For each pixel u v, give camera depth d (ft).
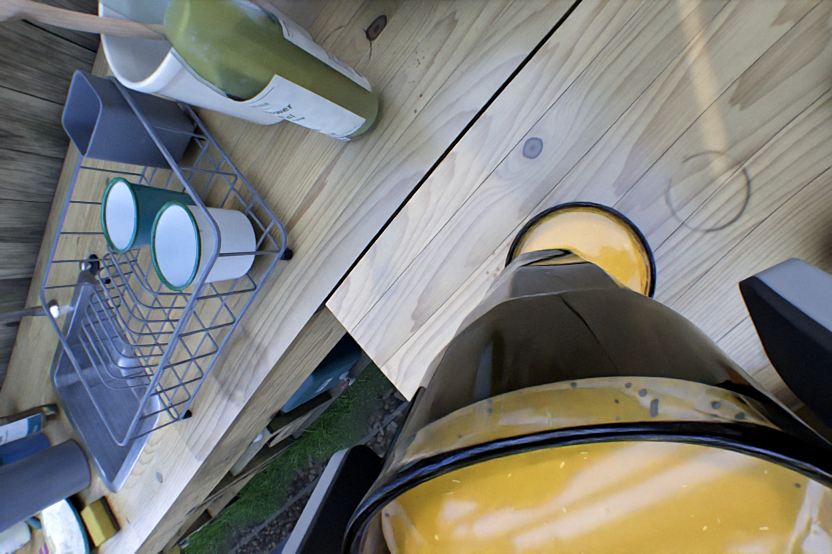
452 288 1.143
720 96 0.806
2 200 2.048
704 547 0.165
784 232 0.784
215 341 1.610
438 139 1.110
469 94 1.058
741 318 0.838
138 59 1.002
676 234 0.884
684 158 0.856
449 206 1.120
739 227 0.821
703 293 0.870
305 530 0.207
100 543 2.305
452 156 1.099
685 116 0.842
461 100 1.069
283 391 1.945
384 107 1.167
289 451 5.589
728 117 0.804
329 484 0.237
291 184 1.343
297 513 5.729
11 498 2.090
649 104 0.873
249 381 1.545
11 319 2.644
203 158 1.534
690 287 0.884
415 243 1.174
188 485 1.943
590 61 0.916
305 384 3.704
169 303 1.737
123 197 1.304
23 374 2.793
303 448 5.455
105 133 1.166
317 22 1.236
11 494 2.095
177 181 1.623
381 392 4.774
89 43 1.804
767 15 0.755
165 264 1.239
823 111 0.735
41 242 2.391
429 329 1.186
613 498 0.167
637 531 0.171
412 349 1.216
